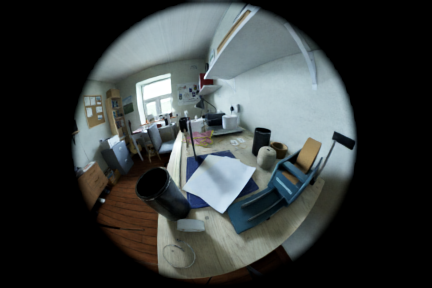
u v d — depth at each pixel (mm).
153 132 1204
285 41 92
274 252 217
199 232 119
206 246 88
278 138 428
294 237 164
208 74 632
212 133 615
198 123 685
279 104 365
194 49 1140
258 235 96
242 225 121
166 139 2261
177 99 2001
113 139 1047
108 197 561
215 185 244
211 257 64
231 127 668
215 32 633
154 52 827
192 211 170
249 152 406
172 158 396
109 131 1155
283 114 358
